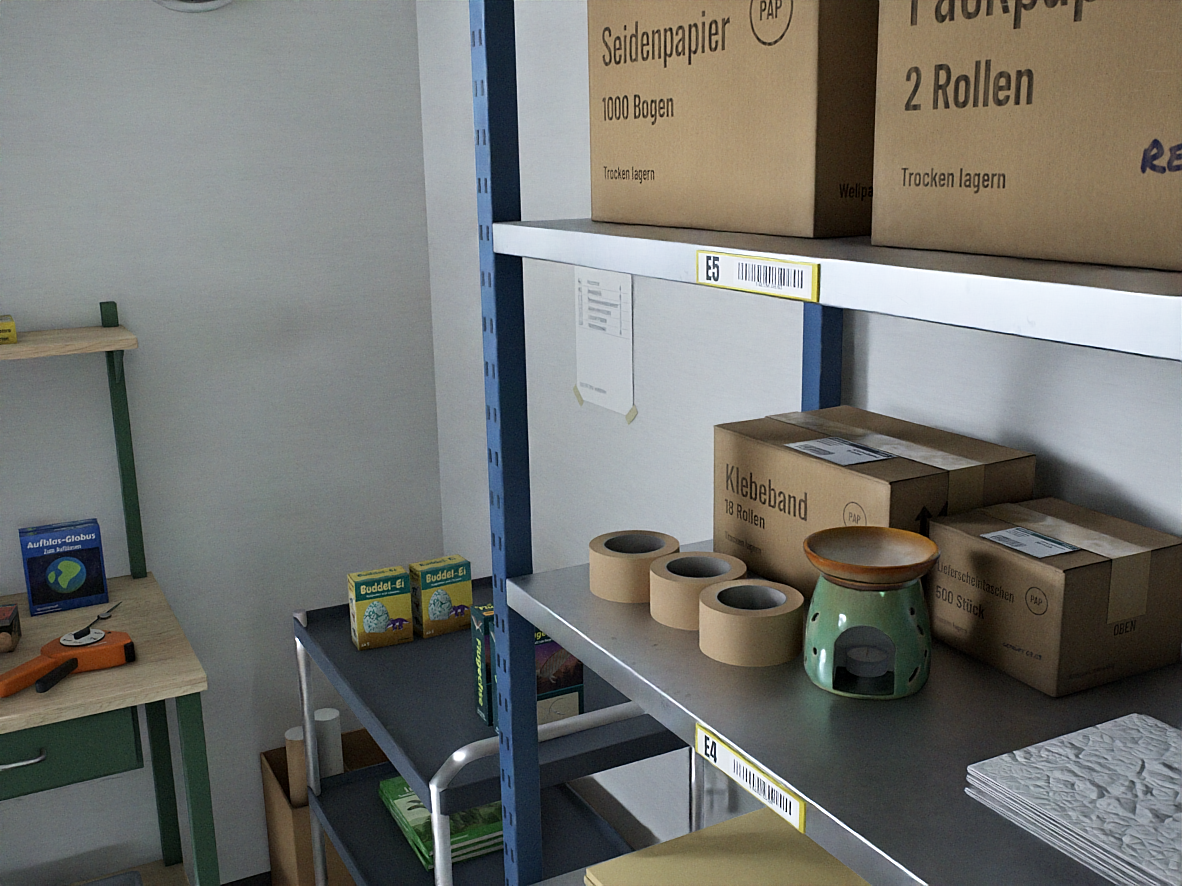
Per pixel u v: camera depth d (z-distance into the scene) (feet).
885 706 3.423
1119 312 1.979
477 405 8.964
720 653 3.736
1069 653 3.432
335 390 9.330
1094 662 3.489
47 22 7.908
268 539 9.314
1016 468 4.050
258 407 9.074
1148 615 3.553
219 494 9.065
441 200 9.081
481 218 4.276
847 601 3.441
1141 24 2.204
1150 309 1.926
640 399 6.776
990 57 2.520
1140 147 2.242
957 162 2.636
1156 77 2.193
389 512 9.746
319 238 9.037
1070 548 3.520
